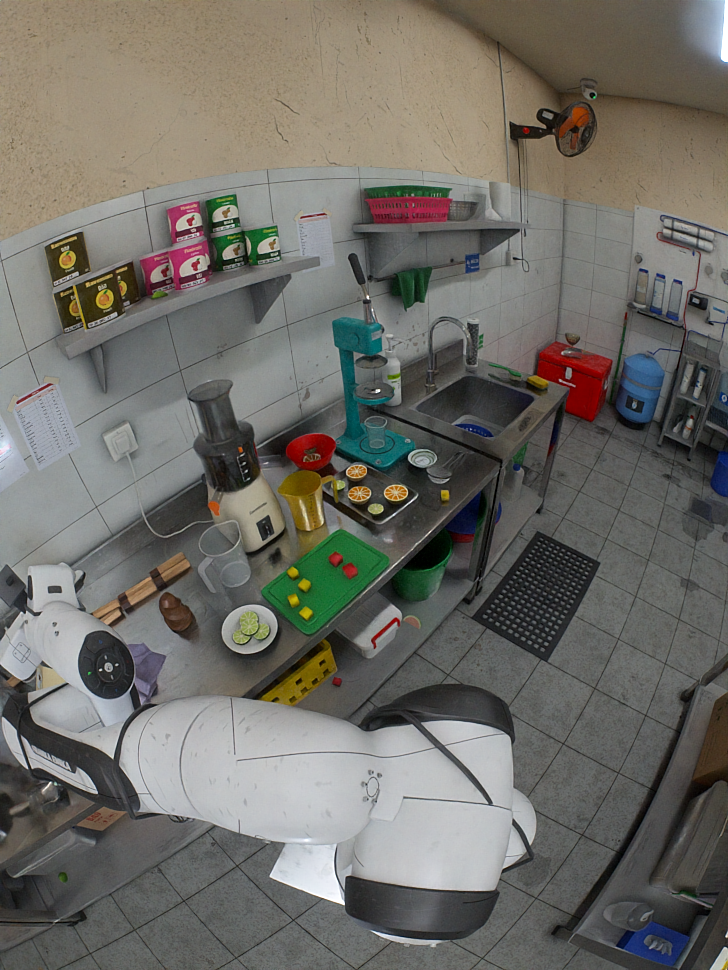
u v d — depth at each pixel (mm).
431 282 1730
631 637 1534
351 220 1256
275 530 1128
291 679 1231
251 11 537
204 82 632
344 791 174
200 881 833
